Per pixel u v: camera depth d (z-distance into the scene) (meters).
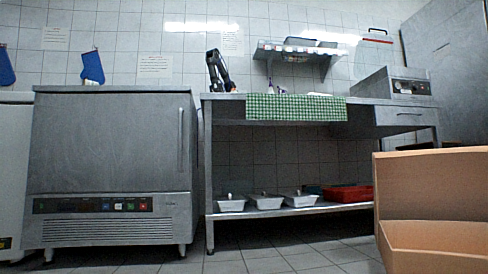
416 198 1.198
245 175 1.977
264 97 1.323
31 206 0.987
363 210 2.112
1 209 1.033
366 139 2.209
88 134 1.069
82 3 1.932
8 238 1.023
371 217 1.933
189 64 2.020
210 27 2.096
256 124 1.963
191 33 2.060
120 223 1.042
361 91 1.863
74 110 1.071
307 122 2.040
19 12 1.837
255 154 2.014
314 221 1.943
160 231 1.067
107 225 1.029
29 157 1.011
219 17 2.124
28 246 0.965
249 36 2.146
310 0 2.315
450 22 1.873
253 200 1.437
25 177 1.066
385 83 1.577
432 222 1.054
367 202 1.409
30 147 1.017
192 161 1.267
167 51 2.003
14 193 1.050
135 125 1.112
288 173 2.039
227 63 2.077
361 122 1.589
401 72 1.569
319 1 2.332
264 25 2.187
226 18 2.134
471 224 0.993
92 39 1.908
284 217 1.985
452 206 1.134
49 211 0.996
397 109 1.472
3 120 1.082
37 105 1.045
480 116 1.665
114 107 1.105
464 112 1.778
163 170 1.107
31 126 1.099
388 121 1.447
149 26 2.005
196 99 1.992
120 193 1.062
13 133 1.082
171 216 1.086
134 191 1.128
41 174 1.010
